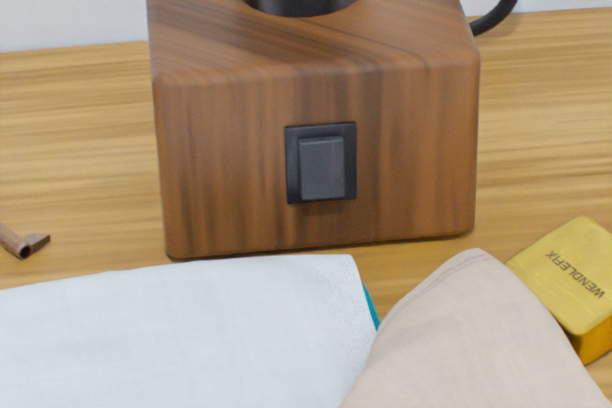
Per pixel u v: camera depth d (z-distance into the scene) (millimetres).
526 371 500
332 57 534
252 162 547
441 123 547
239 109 535
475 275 524
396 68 534
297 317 525
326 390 502
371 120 543
